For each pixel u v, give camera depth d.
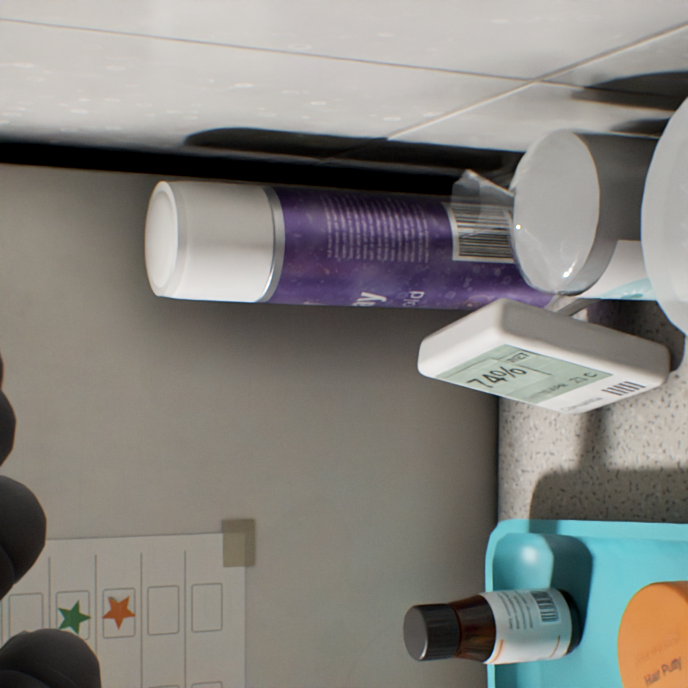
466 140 0.590
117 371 0.622
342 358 0.668
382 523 0.682
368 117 0.542
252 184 0.644
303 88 0.491
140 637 0.633
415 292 0.615
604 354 0.553
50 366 0.610
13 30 0.414
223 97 0.506
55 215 0.607
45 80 0.480
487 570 0.669
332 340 0.665
